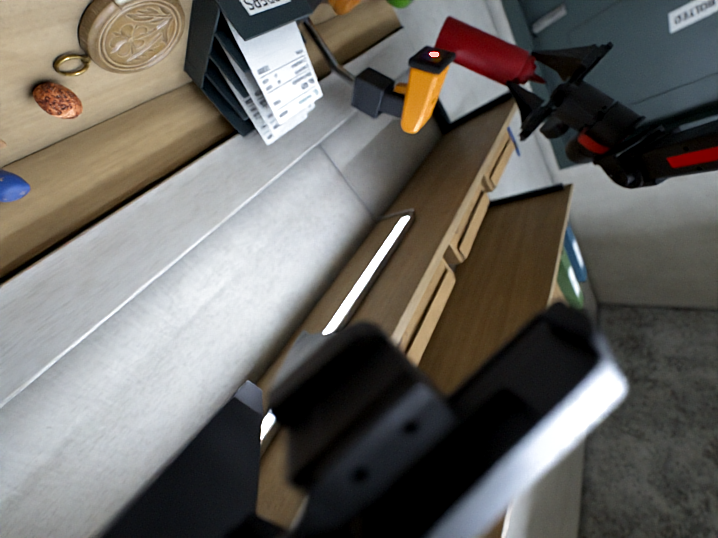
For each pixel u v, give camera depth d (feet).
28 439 0.971
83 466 1.050
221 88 1.196
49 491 0.991
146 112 1.219
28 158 0.983
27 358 0.886
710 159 0.986
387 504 0.167
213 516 0.261
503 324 2.027
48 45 0.706
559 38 4.104
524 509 3.397
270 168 1.480
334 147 1.974
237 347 1.439
